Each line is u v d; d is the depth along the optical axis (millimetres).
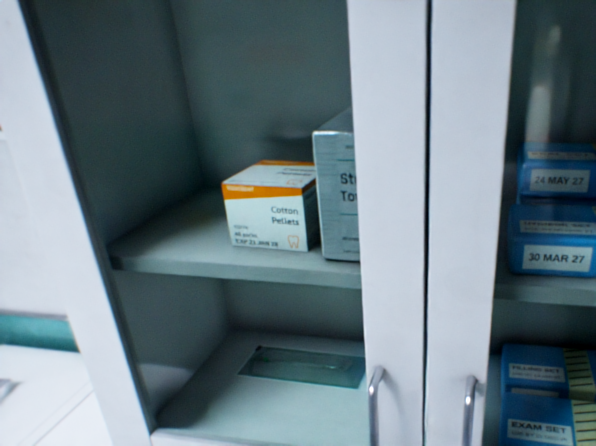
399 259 493
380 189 466
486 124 424
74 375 984
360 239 492
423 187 458
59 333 1063
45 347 1089
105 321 601
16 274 1022
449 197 457
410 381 556
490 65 403
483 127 425
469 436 525
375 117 438
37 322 1061
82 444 827
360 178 465
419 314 516
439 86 417
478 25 393
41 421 875
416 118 432
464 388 547
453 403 558
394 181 460
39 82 482
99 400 664
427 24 404
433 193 458
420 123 433
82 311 601
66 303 600
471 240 471
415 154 446
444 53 406
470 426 519
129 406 659
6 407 908
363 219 482
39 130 505
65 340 1069
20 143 516
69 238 557
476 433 571
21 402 919
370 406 531
